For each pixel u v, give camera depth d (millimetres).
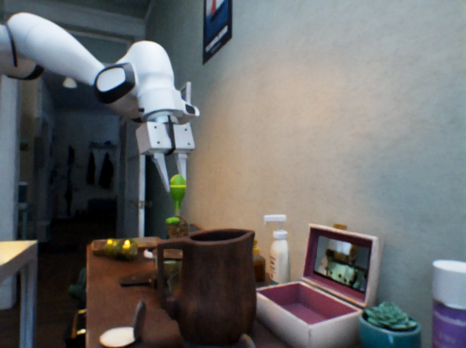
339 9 670
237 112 1127
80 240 5165
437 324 359
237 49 1137
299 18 800
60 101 7088
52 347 1988
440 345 354
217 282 451
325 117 706
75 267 3686
